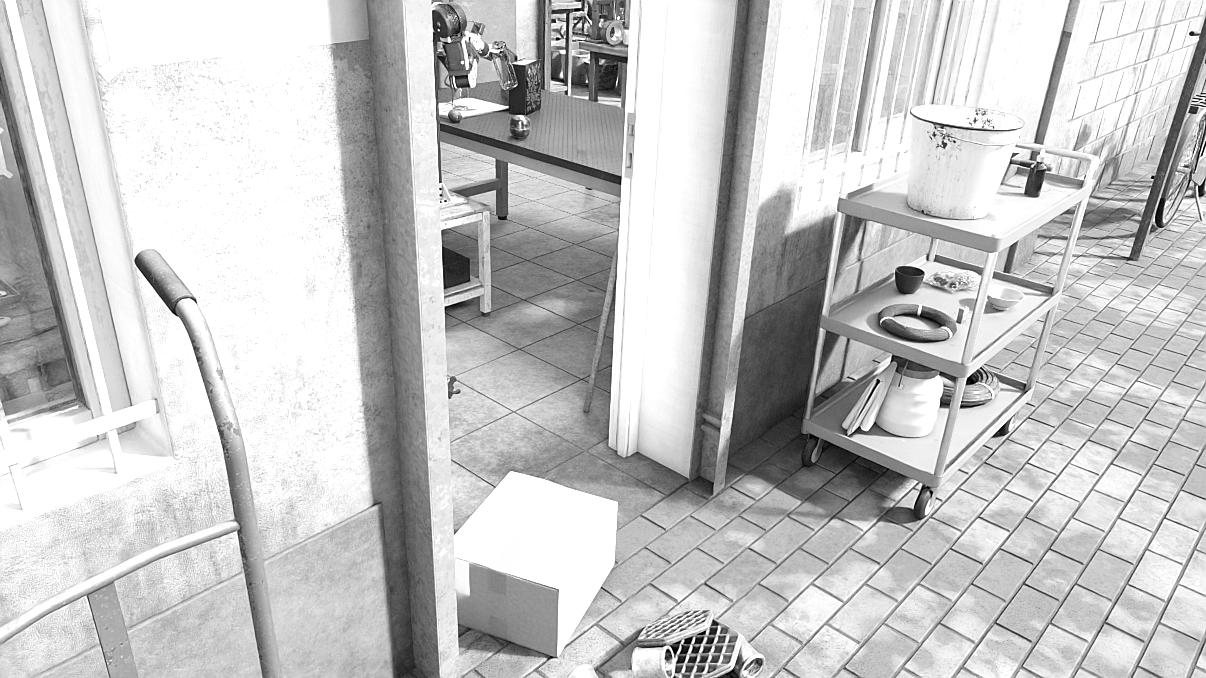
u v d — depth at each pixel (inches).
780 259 105.49
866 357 134.93
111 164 47.40
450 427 115.07
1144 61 220.85
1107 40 191.17
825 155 107.62
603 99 308.72
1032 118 157.64
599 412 119.96
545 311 148.53
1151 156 262.71
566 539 83.45
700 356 99.83
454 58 125.03
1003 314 105.71
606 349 136.87
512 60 155.22
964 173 89.99
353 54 55.54
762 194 97.59
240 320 55.73
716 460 102.21
